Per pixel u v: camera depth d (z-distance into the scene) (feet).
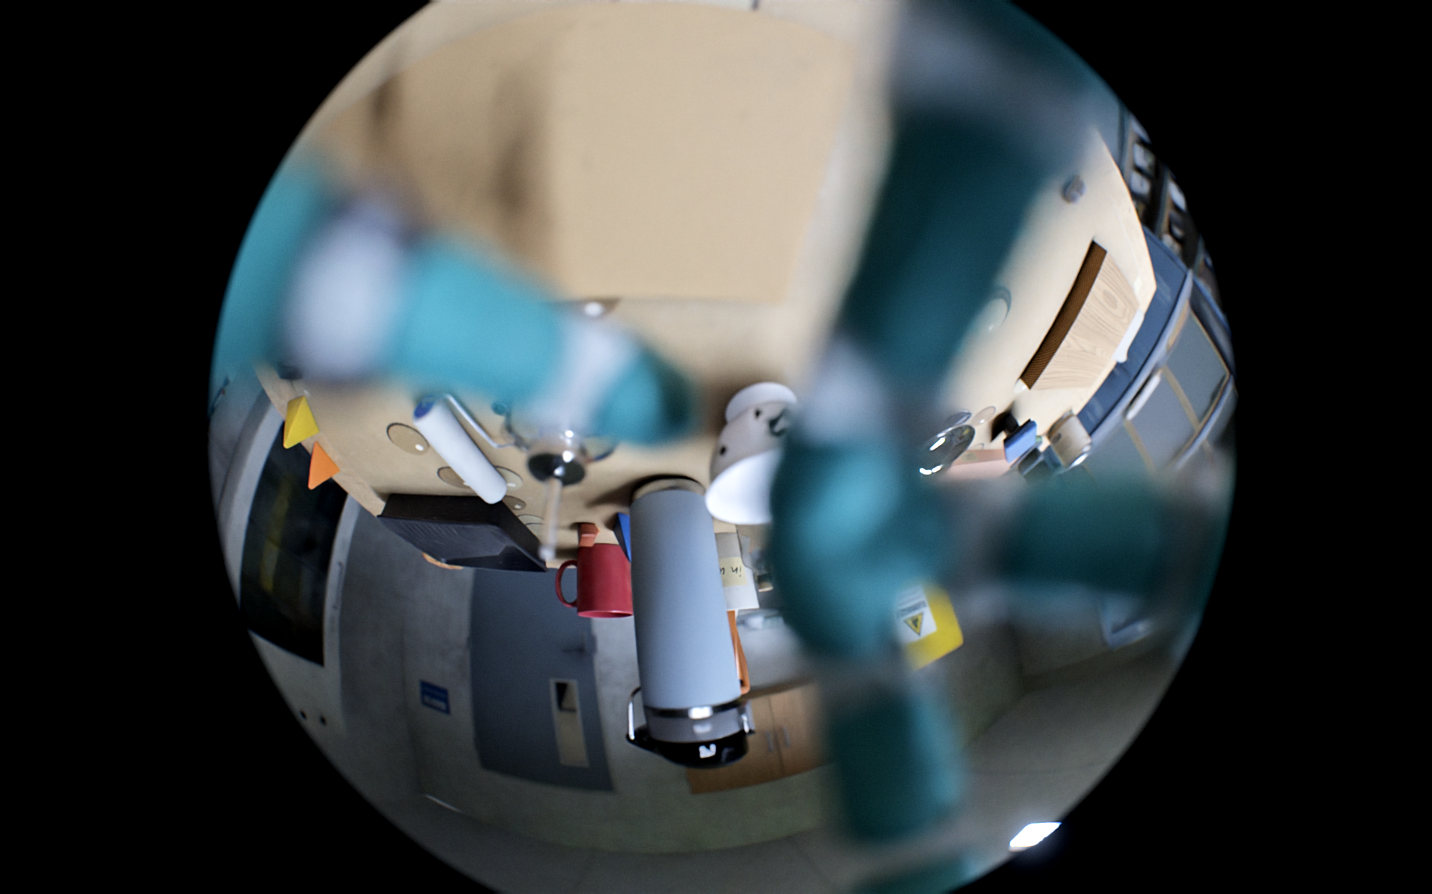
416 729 2.331
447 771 1.925
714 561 0.847
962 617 6.006
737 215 0.379
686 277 0.445
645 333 0.574
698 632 0.669
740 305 0.560
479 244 0.320
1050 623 4.258
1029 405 1.071
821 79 0.220
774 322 0.600
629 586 1.315
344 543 2.144
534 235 0.340
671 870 1.426
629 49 0.168
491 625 4.916
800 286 0.543
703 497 0.965
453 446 0.595
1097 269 0.407
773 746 3.594
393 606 3.927
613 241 0.379
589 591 1.190
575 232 0.355
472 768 2.356
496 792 2.139
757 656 5.502
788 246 0.425
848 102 0.276
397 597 4.191
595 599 1.168
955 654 5.342
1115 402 2.279
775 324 0.604
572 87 0.194
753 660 5.440
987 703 4.187
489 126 0.194
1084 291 0.494
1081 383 0.898
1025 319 0.648
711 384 0.704
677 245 0.403
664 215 0.364
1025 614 5.250
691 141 0.288
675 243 0.400
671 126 0.268
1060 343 0.658
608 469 0.895
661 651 0.632
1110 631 1.500
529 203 0.302
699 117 0.263
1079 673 2.495
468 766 2.346
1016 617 5.545
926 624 4.635
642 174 0.313
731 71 0.213
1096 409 2.705
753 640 5.726
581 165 0.284
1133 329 0.683
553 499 0.426
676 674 0.592
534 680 4.412
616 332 0.165
